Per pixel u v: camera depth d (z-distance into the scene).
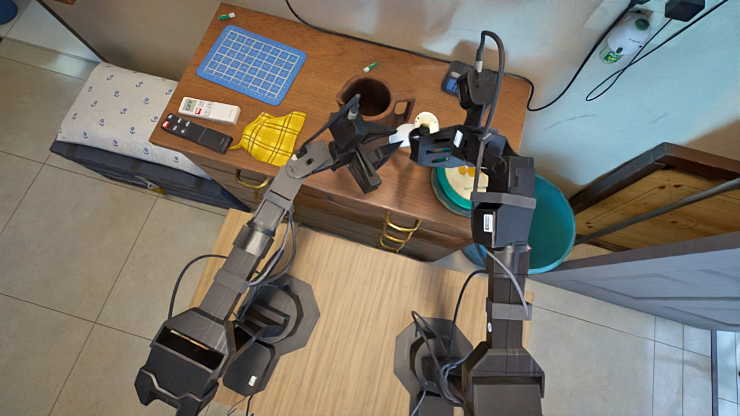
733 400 1.388
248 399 0.793
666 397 1.384
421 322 0.857
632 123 0.916
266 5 0.883
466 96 0.437
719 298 0.984
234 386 0.764
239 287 0.448
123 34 1.213
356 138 0.461
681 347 1.441
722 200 1.060
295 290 0.871
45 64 1.747
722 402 1.385
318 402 0.807
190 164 1.174
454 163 0.507
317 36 0.875
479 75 0.432
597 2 0.639
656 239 1.379
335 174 0.767
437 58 0.859
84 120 1.175
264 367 0.777
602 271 1.037
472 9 0.726
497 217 0.383
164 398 0.441
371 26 0.850
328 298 0.876
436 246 1.106
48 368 1.349
